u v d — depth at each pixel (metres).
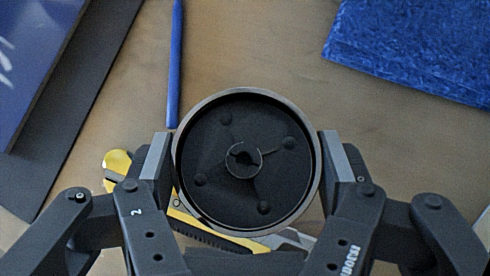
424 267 0.100
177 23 0.405
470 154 0.248
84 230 0.141
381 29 0.306
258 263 0.101
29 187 0.416
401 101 0.288
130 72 0.420
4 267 0.117
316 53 0.338
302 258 0.099
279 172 0.151
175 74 0.385
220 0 0.404
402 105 0.287
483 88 0.249
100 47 0.445
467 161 0.247
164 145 0.166
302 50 0.345
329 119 0.312
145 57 0.419
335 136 0.145
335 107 0.313
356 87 0.310
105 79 0.428
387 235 0.106
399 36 0.297
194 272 0.103
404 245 0.103
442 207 0.097
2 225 0.417
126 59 0.428
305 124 0.147
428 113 0.274
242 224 0.151
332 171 0.127
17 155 0.439
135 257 0.105
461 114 0.261
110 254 0.354
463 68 0.262
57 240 0.124
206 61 0.385
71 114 0.428
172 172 0.164
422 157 0.266
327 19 0.344
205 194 0.161
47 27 0.481
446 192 0.248
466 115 0.259
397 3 0.307
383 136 0.286
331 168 0.129
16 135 0.445
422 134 0.272
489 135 0.244
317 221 0.287
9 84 0.473
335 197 0.124
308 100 0.326
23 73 0.470
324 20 0.345
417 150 0.269
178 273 0.095
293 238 0.279
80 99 0.430
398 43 0.295
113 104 0.414
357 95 0.308
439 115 0.270
